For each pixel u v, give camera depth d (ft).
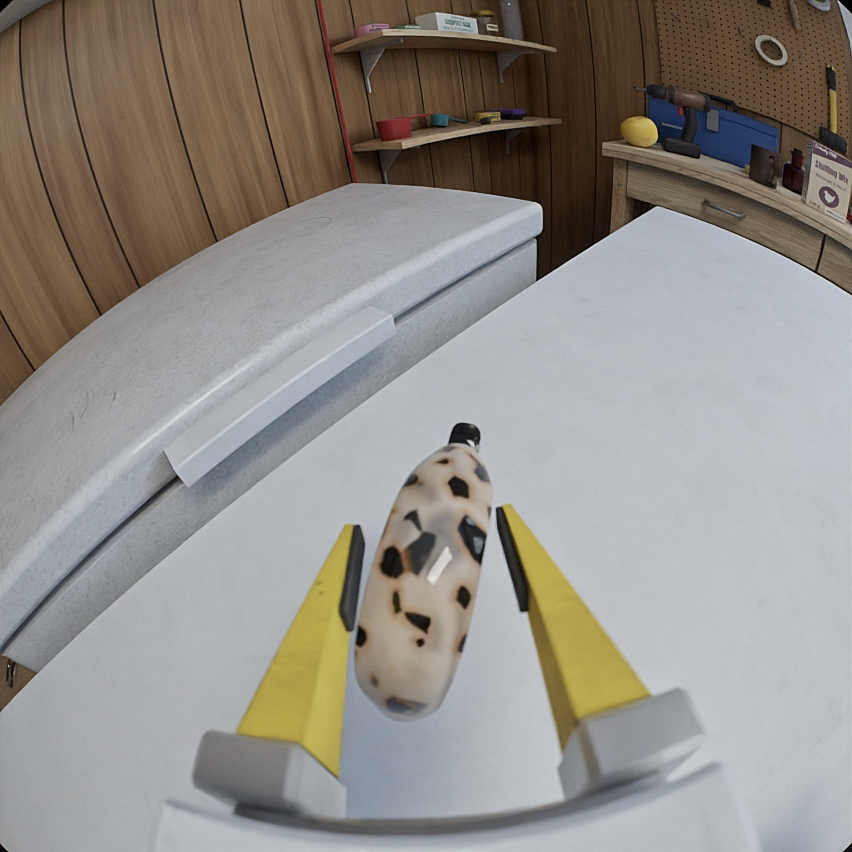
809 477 0.630
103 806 0.304
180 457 0.929
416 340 1.571
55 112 1.032
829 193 1.423
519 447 0.825
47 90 0.859
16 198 1.160
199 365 1.101
